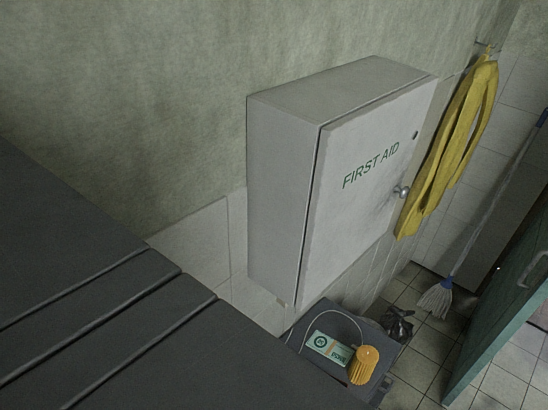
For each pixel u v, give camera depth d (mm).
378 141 673
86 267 152
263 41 551
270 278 808
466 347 1945
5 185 184
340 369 1183
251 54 545
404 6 822
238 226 734
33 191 183
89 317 135
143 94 444
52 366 120
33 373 118
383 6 756
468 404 1882
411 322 2231
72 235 164
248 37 525
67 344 128
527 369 2072
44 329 129
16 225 165
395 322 1970
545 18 1548
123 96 425
